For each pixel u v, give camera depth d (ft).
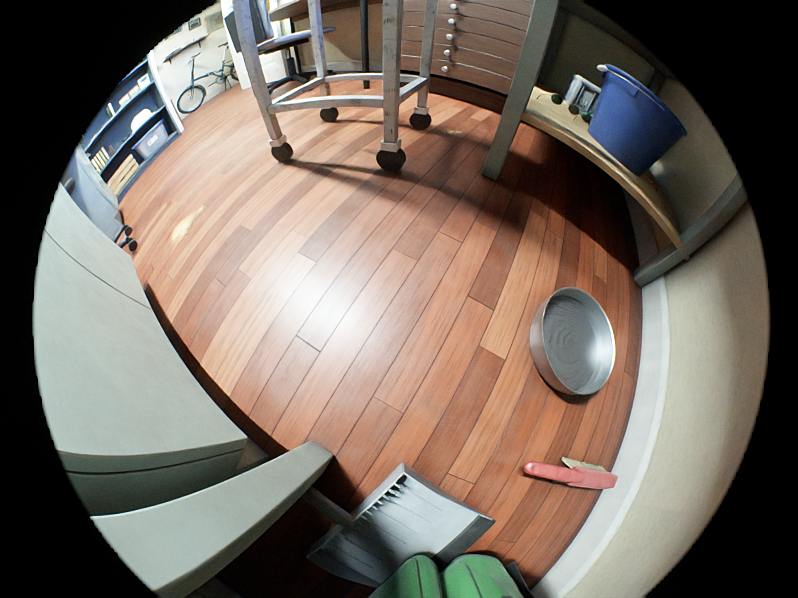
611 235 1.613
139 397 0.345
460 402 1.125
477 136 1.956
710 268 0.486
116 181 1.534
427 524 0.892
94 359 0.206
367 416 1.091
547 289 1.352
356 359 1.179
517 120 1.068
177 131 2.569
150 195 1.825
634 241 1.650
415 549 0.831
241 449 0.691
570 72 1.399
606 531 0.577
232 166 1.772
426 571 0.588
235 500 0.322
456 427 1.084
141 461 0.203
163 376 0.555
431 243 1.417
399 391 1.136
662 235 1.175
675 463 0.417
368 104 1.070
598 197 1.816
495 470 1.006
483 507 0.933
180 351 1.128
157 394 0.445
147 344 0.590
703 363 0.494
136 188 2.097
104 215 1.073
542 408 1.113
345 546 0.823
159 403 0.423
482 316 1.275
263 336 1.196
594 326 1.252
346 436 1.054
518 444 1.051
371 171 1.644
